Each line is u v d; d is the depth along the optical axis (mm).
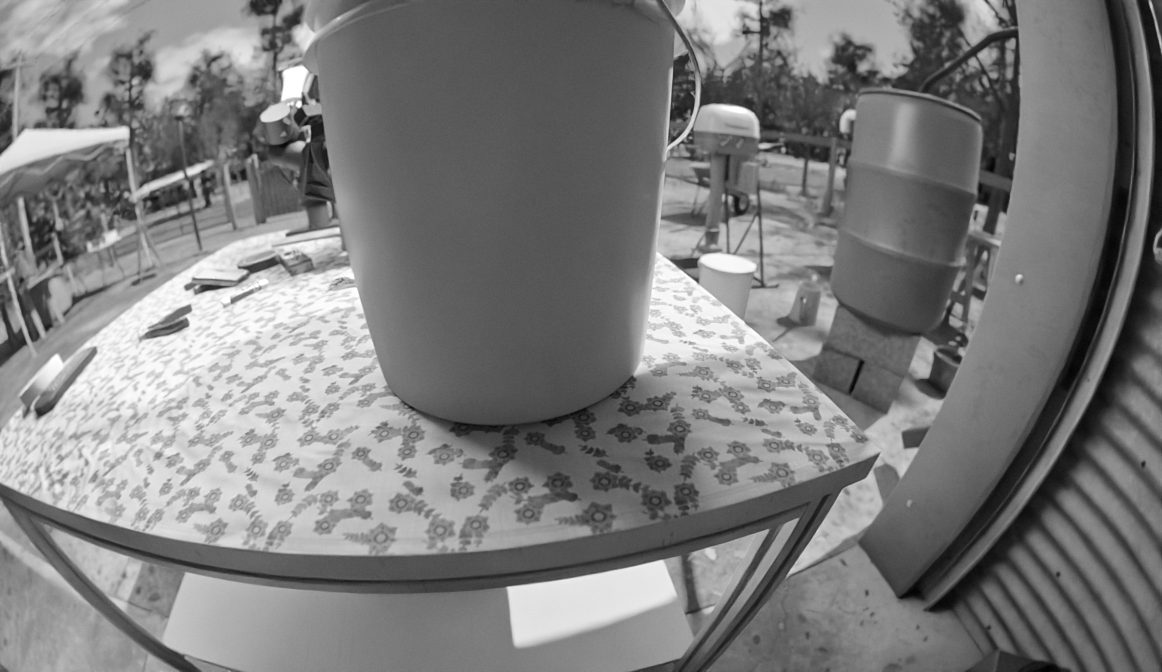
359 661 503
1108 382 295
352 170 210
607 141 212
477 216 208
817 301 2101
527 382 269
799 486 233
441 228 211
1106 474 269
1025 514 484
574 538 206
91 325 2342
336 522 202
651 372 351
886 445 1257
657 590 672
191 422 263
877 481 1110
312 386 326
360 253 244
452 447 268
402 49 161
